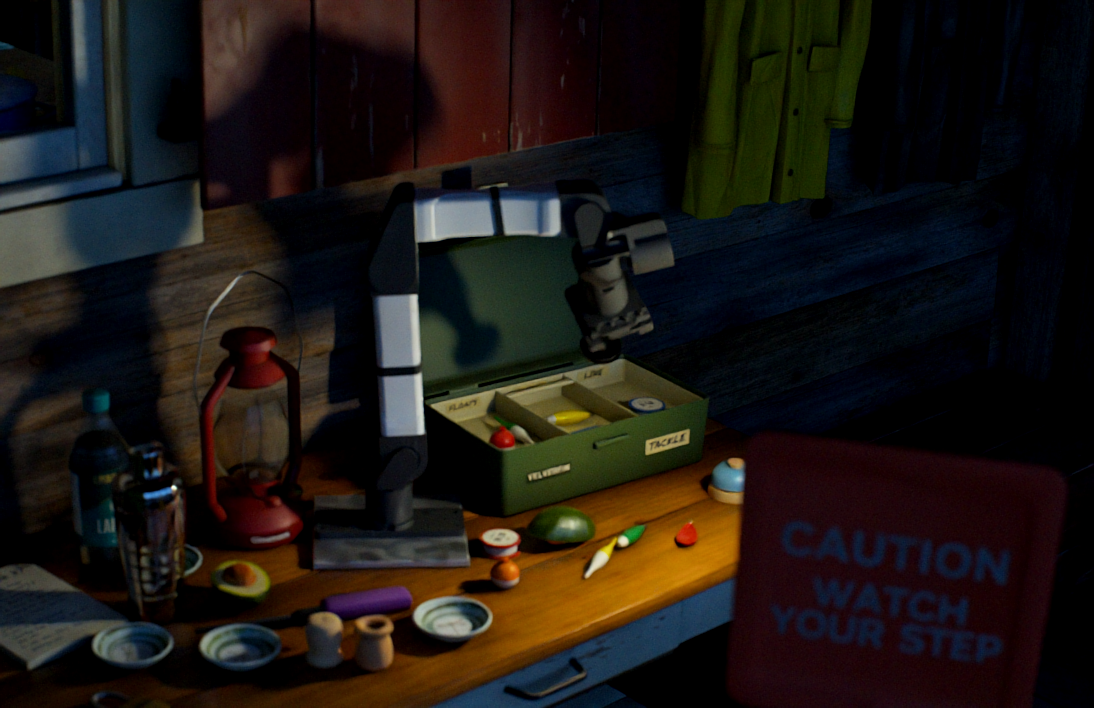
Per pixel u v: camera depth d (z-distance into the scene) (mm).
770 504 1462
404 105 2498
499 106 2611
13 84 2525
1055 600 3577
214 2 2251
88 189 2318
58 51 2410
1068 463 3449
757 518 1466
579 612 2282
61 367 2394
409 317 2325
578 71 2691
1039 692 3517
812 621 1489
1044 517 1401
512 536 2427
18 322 2334
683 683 3365
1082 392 3909
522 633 2229
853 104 3135
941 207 3653
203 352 2543
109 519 2307
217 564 2363
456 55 2531
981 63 3402
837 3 3052
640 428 2612
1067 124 3705
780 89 3007
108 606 2246
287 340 2637
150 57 2316
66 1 2265
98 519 2303
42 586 2261
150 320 2471
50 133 2293
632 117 2792
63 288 2358
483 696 2232
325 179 2448
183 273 2479
